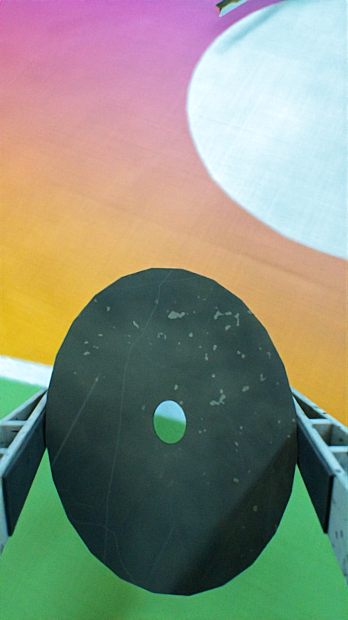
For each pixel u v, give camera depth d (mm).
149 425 132
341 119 303
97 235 271
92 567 197
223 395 132
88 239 270
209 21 354
